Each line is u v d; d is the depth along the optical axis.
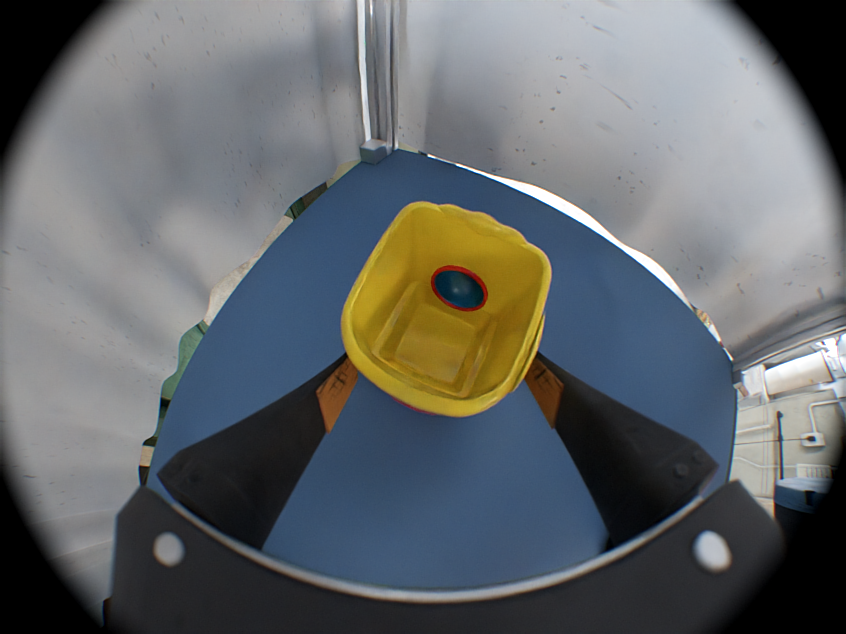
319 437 0.086
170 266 0.157
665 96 0.086
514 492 0.166
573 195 0.297
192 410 0.177
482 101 0.229
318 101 0.204
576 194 0.293
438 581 0.129
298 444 0.070
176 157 0.106
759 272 0.103
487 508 0.161
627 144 0.180
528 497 0.164
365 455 0.178
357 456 0.178
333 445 0.180
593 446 0.056
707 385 0.194
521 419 0.193
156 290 0.148
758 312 0.122
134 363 0.134
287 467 0.061
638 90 0.108
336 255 0.253
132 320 0.126
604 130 0.188
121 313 0.110
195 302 0.200
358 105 0.254
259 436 0.056
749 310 0.142
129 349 0.121
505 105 0.222
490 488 0.169
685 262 0.231
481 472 0.175
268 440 0.057
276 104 0.171
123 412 0.108
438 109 0.264
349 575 0.128
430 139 0.313
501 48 0.152
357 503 0.161
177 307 0.181
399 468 0.175
